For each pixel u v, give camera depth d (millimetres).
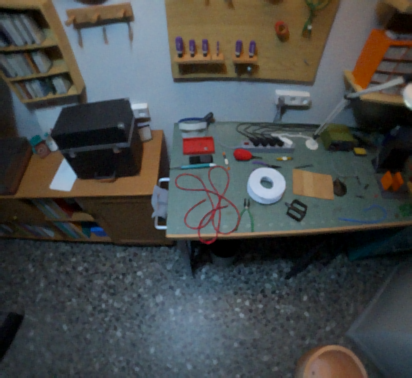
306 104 1251
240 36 944
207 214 1068
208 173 1185
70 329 1553
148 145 1358
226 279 1795
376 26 886
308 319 1615
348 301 1665
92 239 1805
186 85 1195
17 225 1611
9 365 1412
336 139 1199
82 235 1785
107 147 1044
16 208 1315
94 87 1157
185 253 1332
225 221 1060
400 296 1298
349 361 1236
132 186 1214
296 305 1676
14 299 1641
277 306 1679
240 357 1492
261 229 1040
